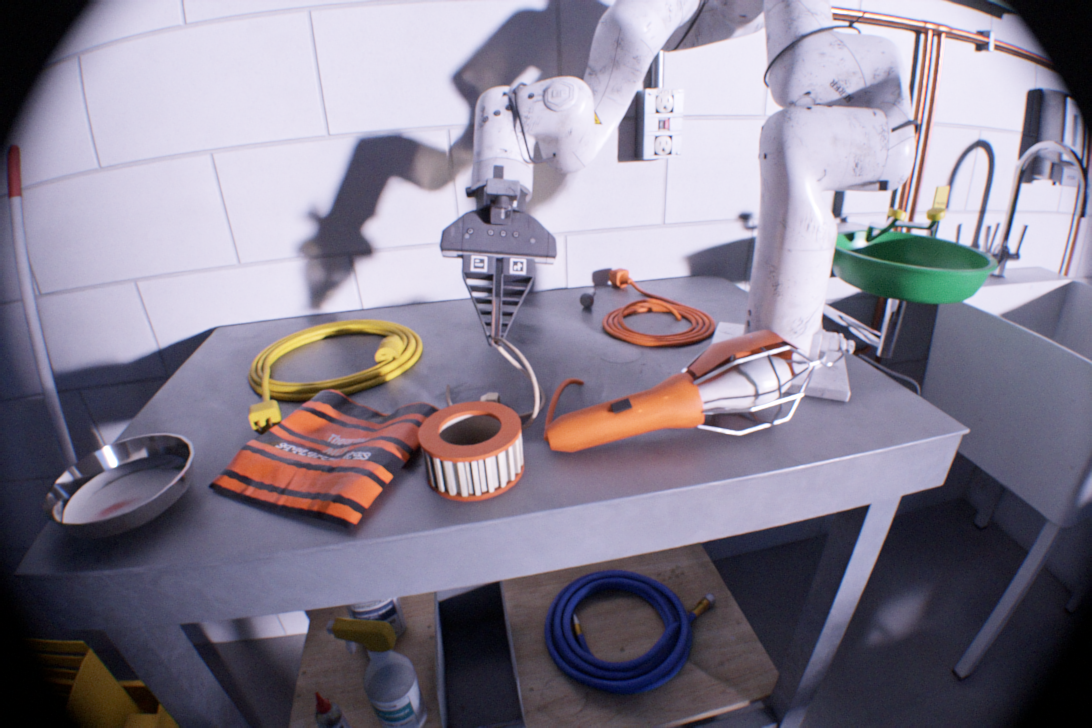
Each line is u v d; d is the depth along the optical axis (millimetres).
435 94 841
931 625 1255
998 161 1105
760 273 632
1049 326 1222
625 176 966
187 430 602
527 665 999
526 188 614
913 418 561
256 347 825
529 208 958
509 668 991
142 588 418
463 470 460
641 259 1048
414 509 468
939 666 1146
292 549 426
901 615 1296
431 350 784
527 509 462
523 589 1169
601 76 673
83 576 396
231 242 878
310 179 861
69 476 461
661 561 1225
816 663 783
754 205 1042
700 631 1049
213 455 553
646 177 974
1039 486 899
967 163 1092
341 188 878
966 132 1055
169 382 723
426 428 498
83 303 863
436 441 477
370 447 515
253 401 662
